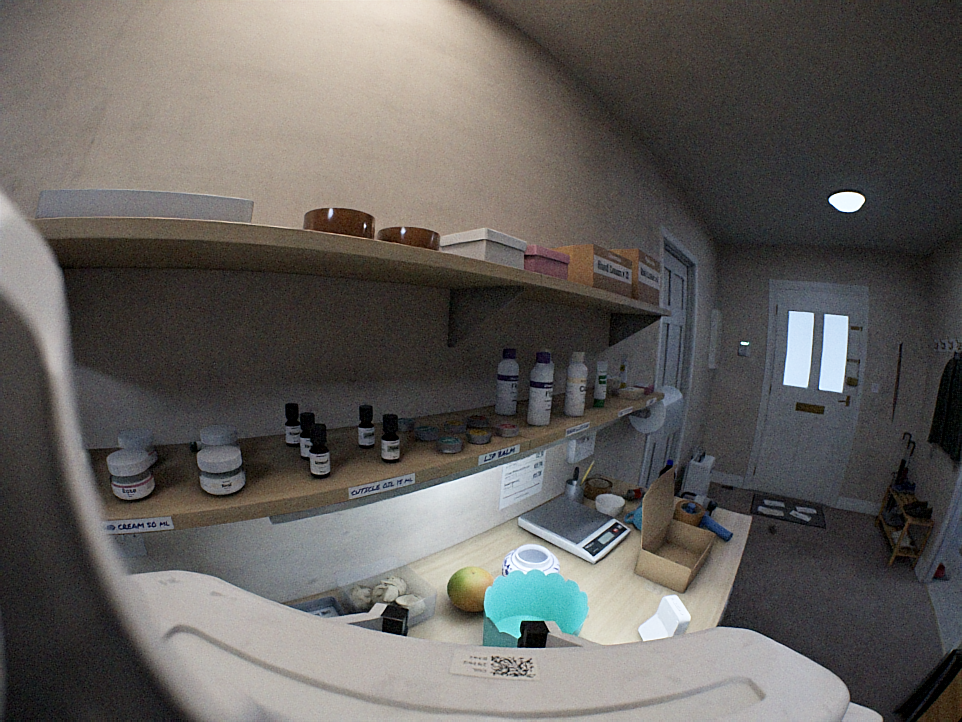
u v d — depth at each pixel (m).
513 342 0.944
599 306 1.003
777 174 1.372
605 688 0.057
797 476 2.368
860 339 1.919
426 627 0.562
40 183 0.209
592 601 0.637
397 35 0.591
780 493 2.485
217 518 0.297
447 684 0.060
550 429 0.709
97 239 0.195
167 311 0.415
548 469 1.129
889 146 0.619
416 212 0.704
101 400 0.343
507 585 0.595
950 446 0.760
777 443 2.570
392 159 0.648
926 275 1.265
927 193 0.661
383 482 0.441
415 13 0.604
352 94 0.561
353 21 0.515
